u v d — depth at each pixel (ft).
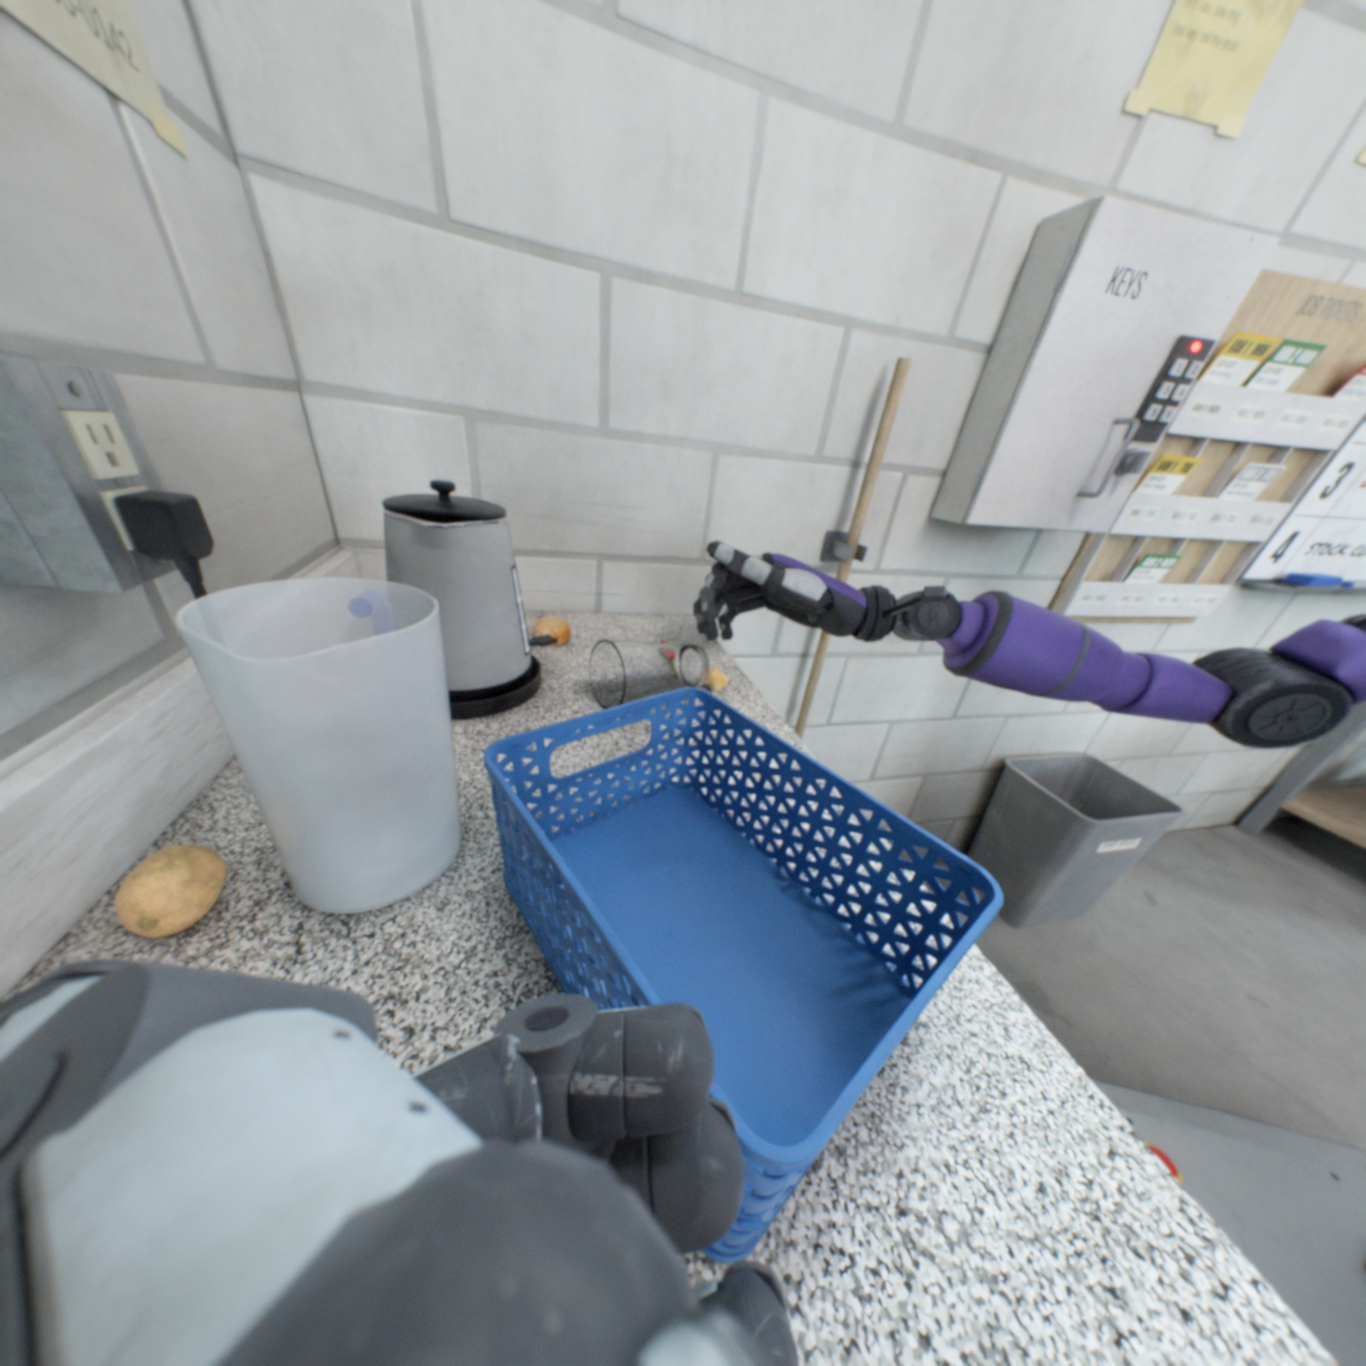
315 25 1.807
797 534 3.153
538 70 1.966
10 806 0.920
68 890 1.017
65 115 1.242
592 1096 0.358
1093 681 2.342
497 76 1.946
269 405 1.942
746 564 2.337
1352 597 5.055
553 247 2.196
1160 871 5.937
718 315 2.472
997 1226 0.789
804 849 1.238
